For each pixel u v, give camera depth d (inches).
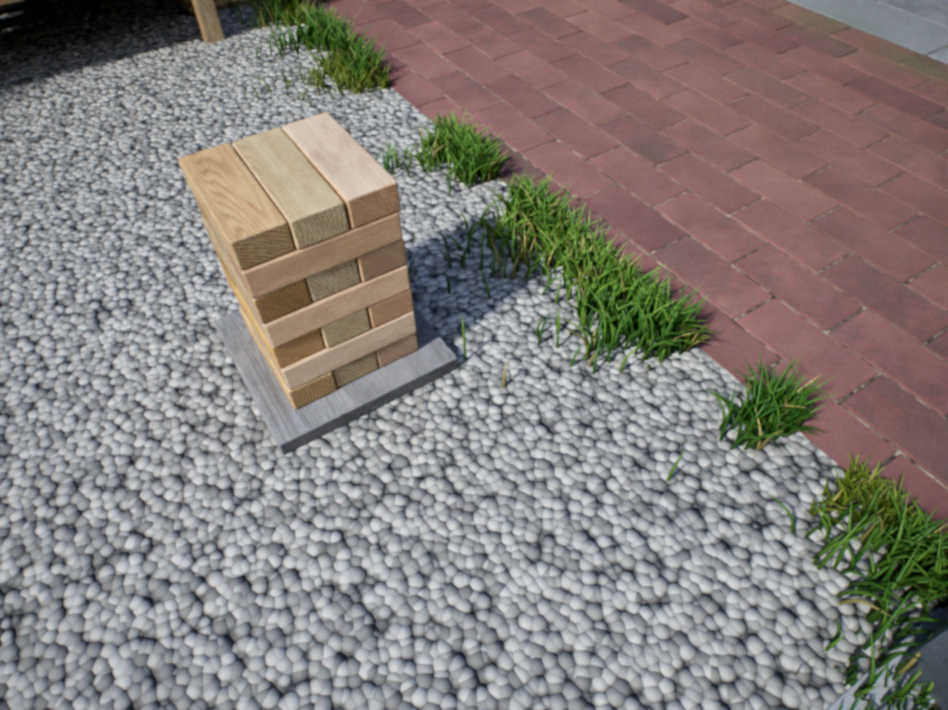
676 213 51.83
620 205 52.67
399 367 40.34
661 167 56.10
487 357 42.21
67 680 29.91
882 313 44.07
